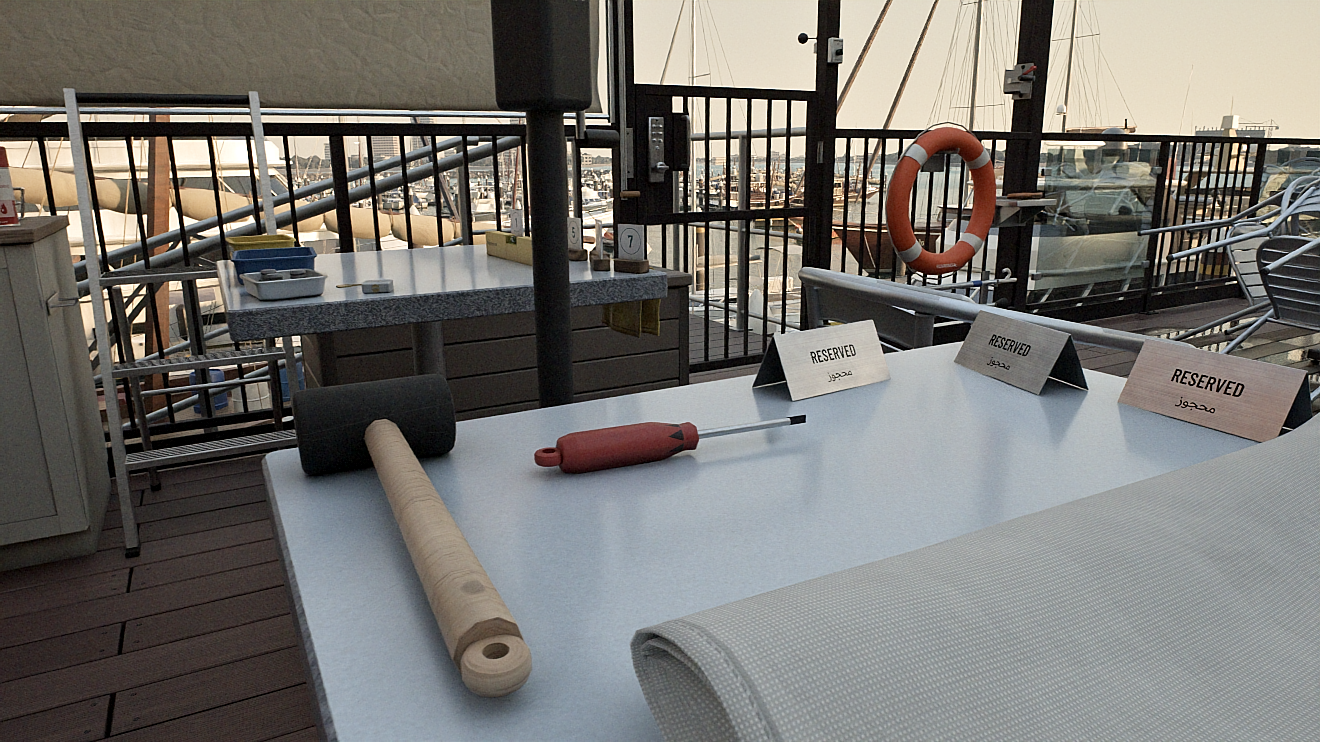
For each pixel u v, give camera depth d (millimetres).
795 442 578
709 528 444
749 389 711
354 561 410
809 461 541
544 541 431
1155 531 355
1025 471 520
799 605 272
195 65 2356
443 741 282
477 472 527
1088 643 291
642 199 3132
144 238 2390
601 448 521
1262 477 407
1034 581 309
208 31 2358
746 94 3261
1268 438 562
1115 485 496
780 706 235
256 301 1193
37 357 1799
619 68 2964
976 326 787
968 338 791
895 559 322
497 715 295
